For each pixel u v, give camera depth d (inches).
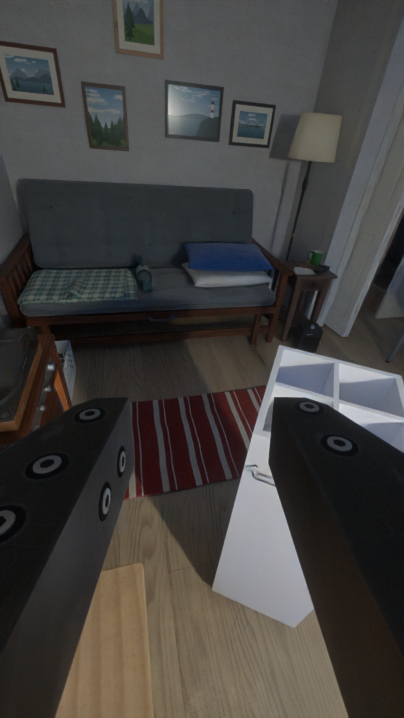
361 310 123.14
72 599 2.08
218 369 86.05
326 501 2.16
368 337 106.51
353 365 29.79
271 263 90.53
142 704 13.34
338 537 1.97
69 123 82.65
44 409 46.21
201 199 92.25
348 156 81.43
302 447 2.76
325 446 2.77
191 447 64.24
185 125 88.59
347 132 81.05
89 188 84.25
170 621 41.71
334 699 37.07
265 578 35.12
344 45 79.47
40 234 84.97
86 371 81.13
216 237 97.05
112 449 3.01
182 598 43.84
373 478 2.39
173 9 74.40
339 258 95.27
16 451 2.70
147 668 14.23
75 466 2.50
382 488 2.29
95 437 2.90
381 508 2.11
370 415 25.01
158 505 54.21
